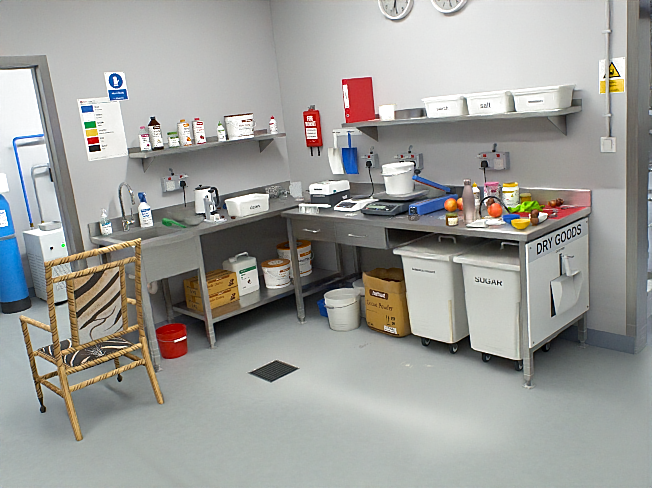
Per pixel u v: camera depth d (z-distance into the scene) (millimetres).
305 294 4808
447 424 3156
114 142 4484
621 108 3451
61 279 3196
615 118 3487
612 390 3318
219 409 3570
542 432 2996
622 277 3664
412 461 2874
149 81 4627
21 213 6249
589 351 3808
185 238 4212
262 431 3279
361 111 4638
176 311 4963
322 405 3489
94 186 4414
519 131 3924
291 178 5638
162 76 4695
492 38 3911
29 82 6189
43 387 4131
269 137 5130
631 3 3289
